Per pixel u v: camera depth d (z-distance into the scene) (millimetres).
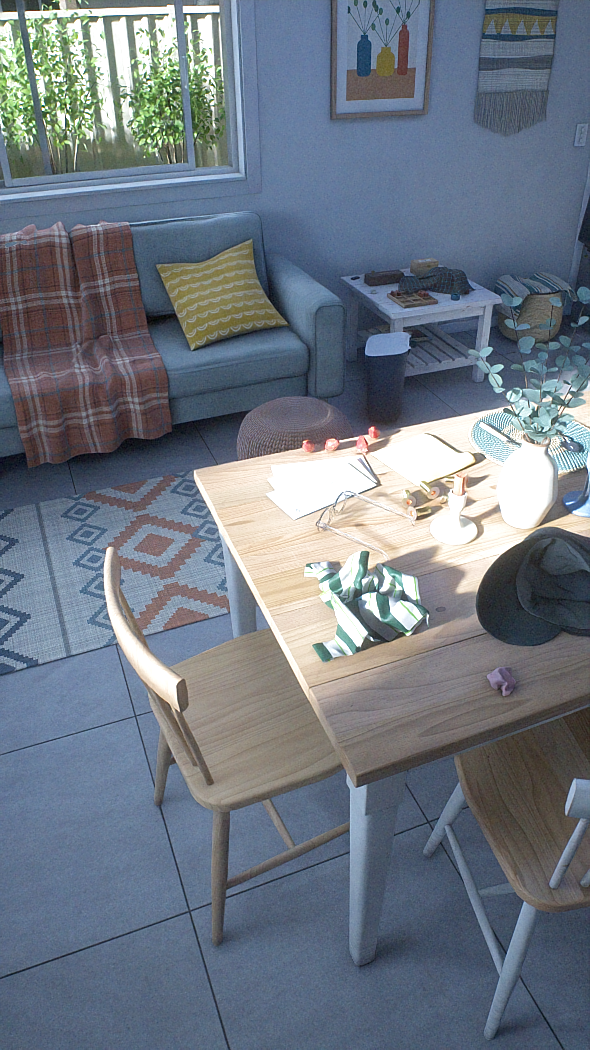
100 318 3226
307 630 1296
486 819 1324
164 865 1731
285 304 3359
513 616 1273
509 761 1425
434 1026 1443
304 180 3656
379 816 1212
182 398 3125
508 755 1437
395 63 3497
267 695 1569
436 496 1627
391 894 1669
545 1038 1420
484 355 1291
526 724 1150
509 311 4177
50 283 3141
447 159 3866
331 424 2888
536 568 1330
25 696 2160
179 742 1363
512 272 4391
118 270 3218
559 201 4247
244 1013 1468
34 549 2732
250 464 1755
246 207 3624
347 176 3723
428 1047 1413
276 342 3204
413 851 1755
